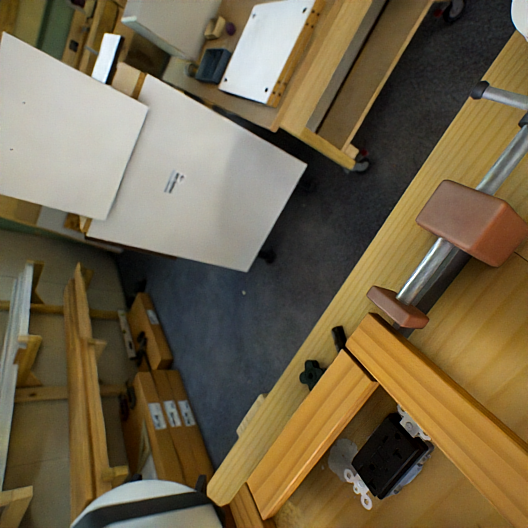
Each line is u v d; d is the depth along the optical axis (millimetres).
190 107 1056
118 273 3506
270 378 1496
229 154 1204
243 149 1220
